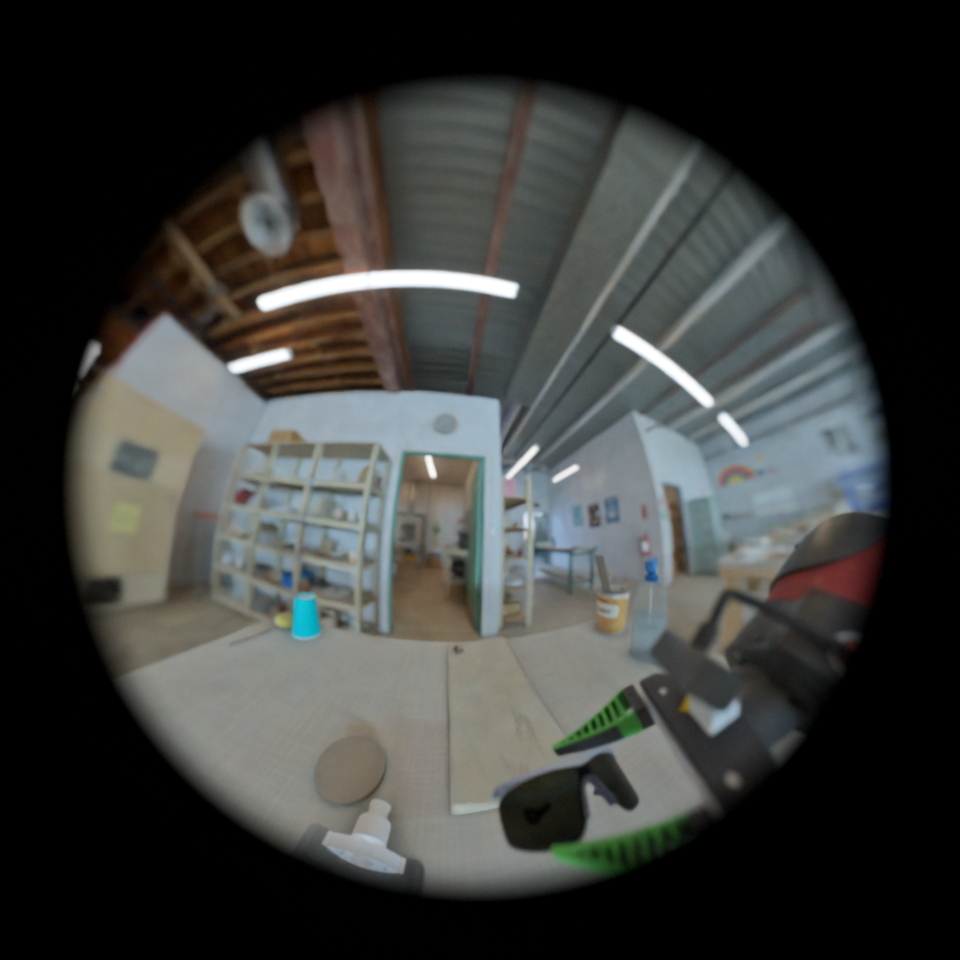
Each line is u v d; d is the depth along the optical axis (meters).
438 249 0.962
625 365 2.084
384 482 1.768
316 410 1.912
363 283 0.756
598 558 0.433
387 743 0.109
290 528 1.492
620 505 3.421
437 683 0.253
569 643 0.383
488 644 0.407
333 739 0.088
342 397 2.024
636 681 0.185
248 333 1.013
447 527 5.969
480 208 0.605
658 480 2.611
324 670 0.208
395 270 1.088
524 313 1.660
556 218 0.622
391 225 0.672
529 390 2.017
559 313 1.052
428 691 0.228
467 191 0.473
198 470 0.882
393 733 0.127
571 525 5.246
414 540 5.032
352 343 1.797
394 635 1.400
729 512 2.633
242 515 1.356
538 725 0.145
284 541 1.246
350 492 1.721
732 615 0.505
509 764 0.093
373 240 0.636
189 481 0.778
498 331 1.950
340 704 0.149
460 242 0.896
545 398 3.159
